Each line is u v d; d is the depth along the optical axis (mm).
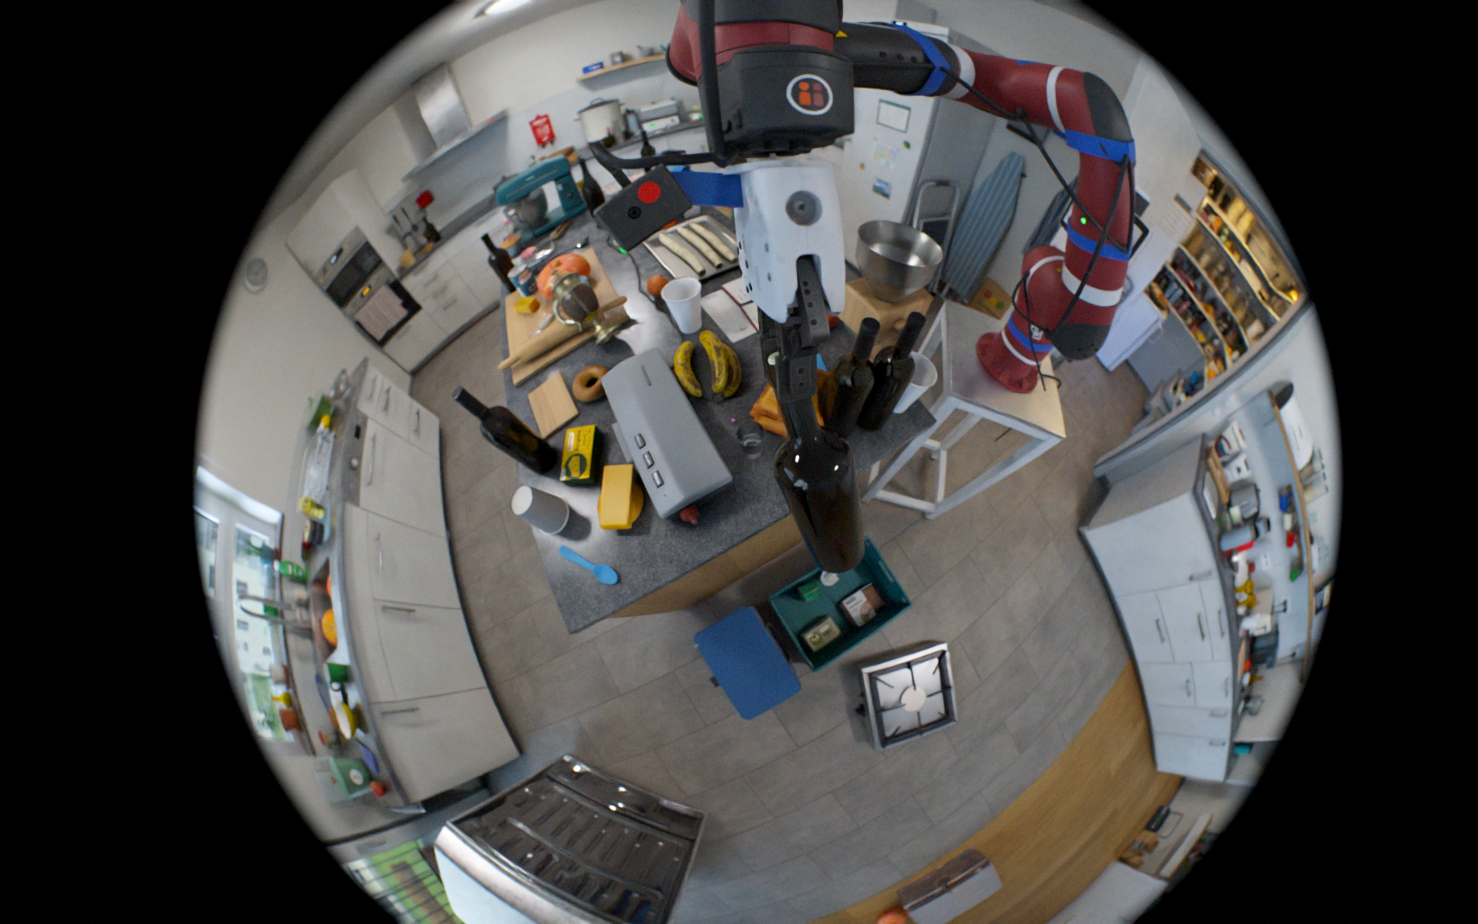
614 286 884
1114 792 805
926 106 815
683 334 798
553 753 1138
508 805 590
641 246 961
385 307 1282
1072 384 1891
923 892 728
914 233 440
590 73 1022
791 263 165
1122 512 1162
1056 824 835
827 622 1330
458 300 1834
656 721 1243
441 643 1011
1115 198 135
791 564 1496
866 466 678
